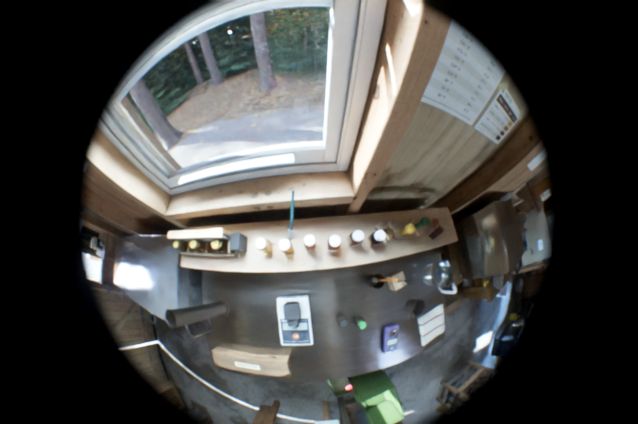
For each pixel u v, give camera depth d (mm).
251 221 637
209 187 331
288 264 352
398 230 374
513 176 185
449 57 67
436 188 479
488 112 118
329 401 697
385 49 85
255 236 379
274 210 554
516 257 183
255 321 408
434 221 380
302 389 782
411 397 572
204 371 713
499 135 155
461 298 610
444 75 102
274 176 342
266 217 611
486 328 772
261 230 386
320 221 399
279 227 390
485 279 359
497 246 253
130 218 367
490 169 275
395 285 426
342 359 355
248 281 467
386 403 411
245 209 331
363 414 445
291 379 311
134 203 304
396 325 384
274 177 341
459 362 656
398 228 393
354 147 282
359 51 100
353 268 495
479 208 502
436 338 348
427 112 187
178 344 800
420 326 383
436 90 136
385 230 359
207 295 428
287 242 311
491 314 855
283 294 455
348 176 344
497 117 112
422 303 390
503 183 239
